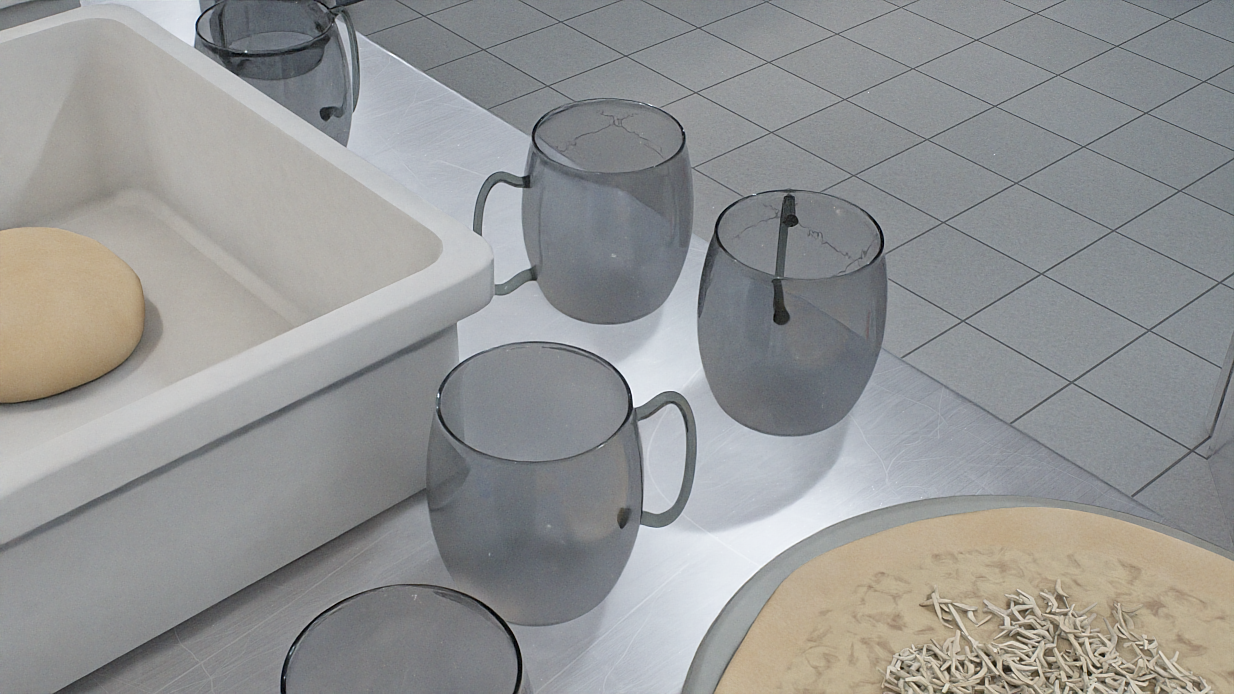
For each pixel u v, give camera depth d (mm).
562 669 638
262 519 652
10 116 834
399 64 1063
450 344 684
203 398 585
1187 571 673
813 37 3198
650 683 633
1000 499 710
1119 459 2163
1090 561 679
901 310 2437
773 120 2916
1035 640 638
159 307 817
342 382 647
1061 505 708
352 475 678
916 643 640
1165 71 3105
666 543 698
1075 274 2525
